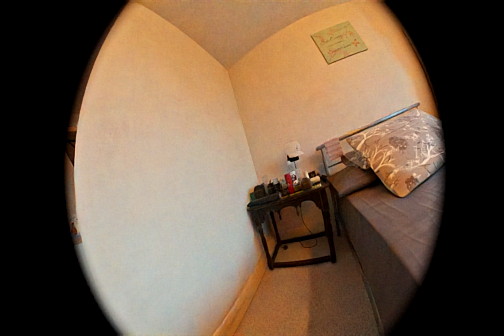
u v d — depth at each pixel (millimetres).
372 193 445
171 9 498
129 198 314
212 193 767
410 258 96
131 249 266
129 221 292
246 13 839
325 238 1067
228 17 829
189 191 609
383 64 626
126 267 223
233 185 1007
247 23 960
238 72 1480
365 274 313
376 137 499
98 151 211
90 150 177
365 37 657
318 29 914
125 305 155
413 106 455
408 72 447
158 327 214
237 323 532
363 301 335
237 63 1474
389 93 663
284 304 601
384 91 692
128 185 320
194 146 721
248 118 1474
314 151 1154
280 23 1031
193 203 612
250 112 1454
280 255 1161
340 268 645
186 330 299
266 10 845
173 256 417
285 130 1277
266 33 1147
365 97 822
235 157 1155
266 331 452
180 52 720
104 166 232
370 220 306
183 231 507
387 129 457
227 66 1489
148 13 372
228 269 679
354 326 255
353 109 909
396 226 197
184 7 548
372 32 584
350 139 692
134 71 362
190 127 720
